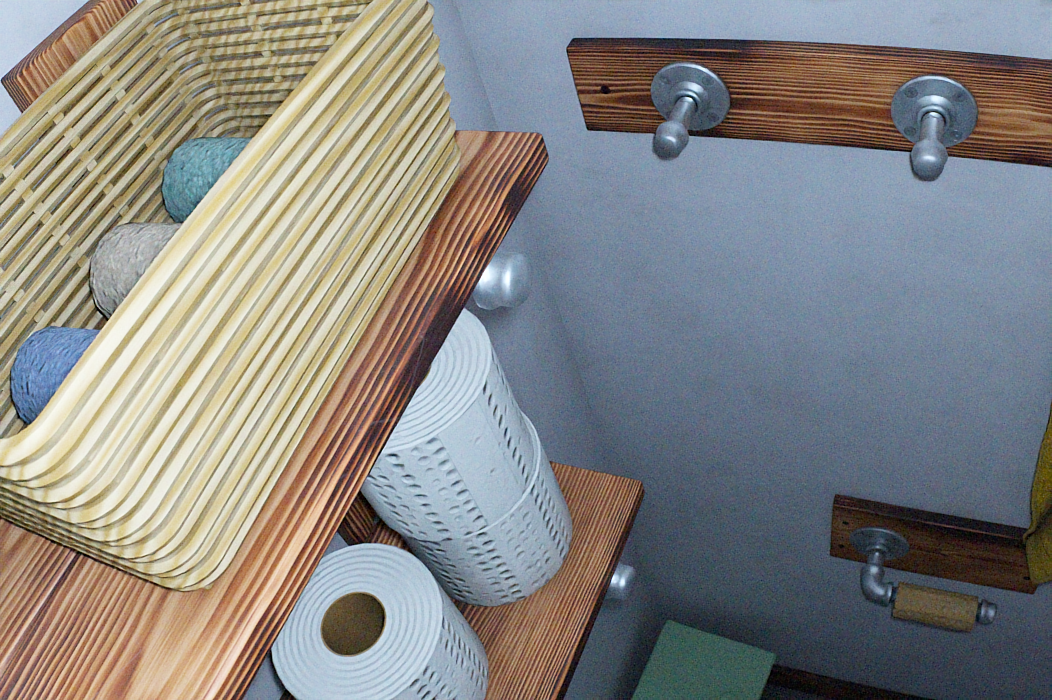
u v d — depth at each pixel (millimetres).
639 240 871
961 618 977
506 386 530
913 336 812
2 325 364
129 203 424
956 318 770
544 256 949
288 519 316
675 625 1492
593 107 741
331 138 314
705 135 715
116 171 414
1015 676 1262
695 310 917
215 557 295
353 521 678
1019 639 1167
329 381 347
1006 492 928
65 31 397
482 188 415
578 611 604
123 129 417
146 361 249
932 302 769
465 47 758
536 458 574
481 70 782
